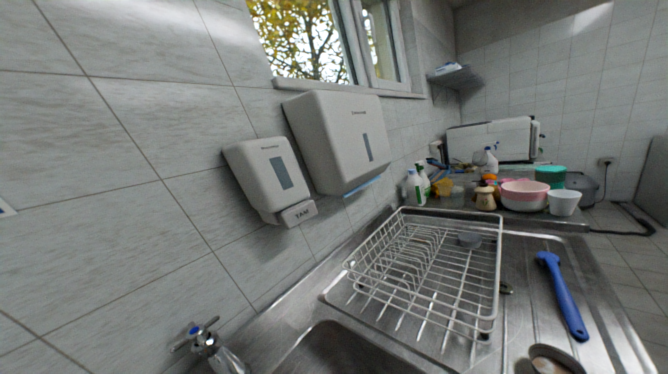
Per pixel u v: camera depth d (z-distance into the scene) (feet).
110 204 0.944
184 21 1.149
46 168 0.812
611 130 5.845
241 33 1.394
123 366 0.984
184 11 1.148
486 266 1.776
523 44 6.007
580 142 6.314
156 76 1.061
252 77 1.458
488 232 2.264
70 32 0.851
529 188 2.653
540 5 5.496
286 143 1.326
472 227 2.407
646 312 3.236
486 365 1.093
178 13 1.128
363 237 2.529
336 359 1.657
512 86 6.576
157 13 1.061
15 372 0.766
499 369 1.067
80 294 0.881
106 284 0.938
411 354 1.196
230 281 1.361
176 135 1.129
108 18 0.931
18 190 0.766
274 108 1.599
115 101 0.952
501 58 6.409
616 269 4.087
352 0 2.679
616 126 5.758
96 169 0.910
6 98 0.745
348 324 1.457
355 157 1.732
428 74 4.643
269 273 1.585
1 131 0.738
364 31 2.879
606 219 5.685
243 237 1.424
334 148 1.534
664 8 4.557
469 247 1.947
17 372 0.769
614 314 1.210
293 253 1.762
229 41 1.335
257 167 1.178
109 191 0.941
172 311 1.126
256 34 1.725
